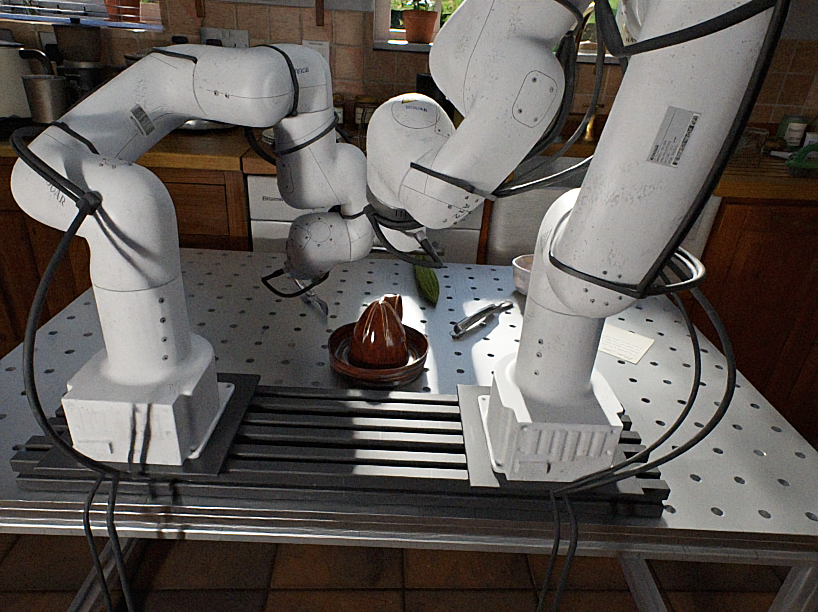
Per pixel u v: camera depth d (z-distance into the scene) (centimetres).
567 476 56.3
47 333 85.0
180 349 56.9
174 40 149.8
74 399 52.1
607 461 55.5
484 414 65.1
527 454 54.9
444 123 48.0
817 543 59.1
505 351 88.3
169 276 53.1
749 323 160.7
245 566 130.5
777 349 165.7
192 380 55.9
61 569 127.3
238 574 128.5
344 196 74.4
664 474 65.3
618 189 37.4
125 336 53.2
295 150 68.8
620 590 131.1
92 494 50.7
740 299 156.9
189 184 135.5
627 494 55.9
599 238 39.1
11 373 75.4
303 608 122.1
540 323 54.1
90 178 48.0
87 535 50.6
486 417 64.3
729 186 139.5
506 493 58.7
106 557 106.2
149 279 51.5
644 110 35.2
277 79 59.0
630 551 61.4
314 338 88.4
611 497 58.0
